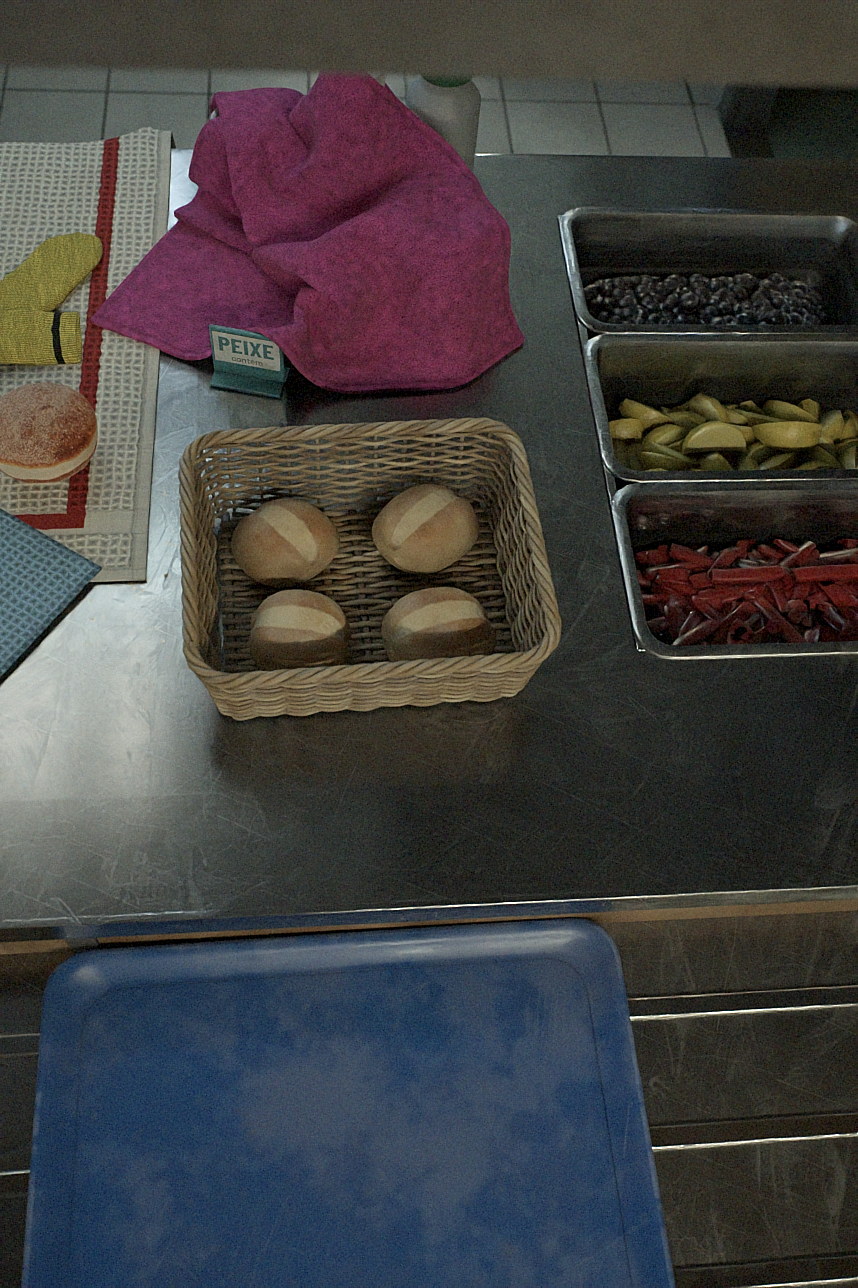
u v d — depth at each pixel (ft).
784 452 3.771
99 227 3.789
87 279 3.670
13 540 3.143
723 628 3.419
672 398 3.923
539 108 8.998
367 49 1.199
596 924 2.977
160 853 2.769
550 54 1.219
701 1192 2.746
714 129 9.032
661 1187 2.745
